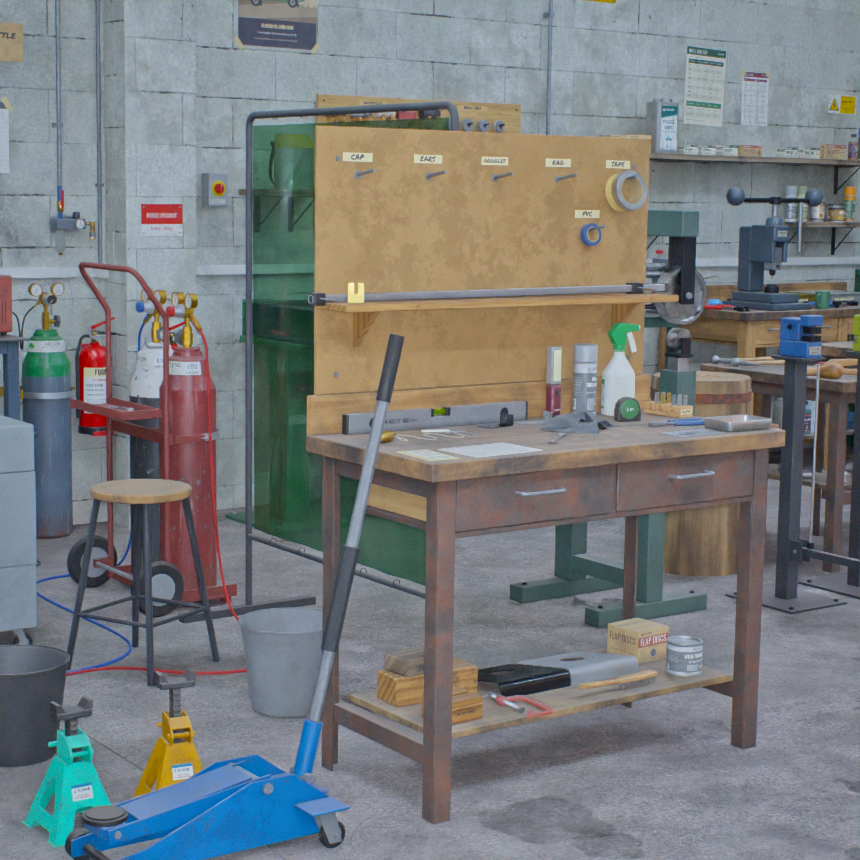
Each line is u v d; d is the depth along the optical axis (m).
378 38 8.418
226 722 4.942
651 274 8.820
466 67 8.740
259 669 4.985
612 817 4.235
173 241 7.675
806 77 10.149
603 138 4.902
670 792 4.418
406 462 4.096
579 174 4.866
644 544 6.183
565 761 4.647
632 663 4.774
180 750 4.214
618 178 4.879
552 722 4.988
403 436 4.452
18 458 5.510
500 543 7.521
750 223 10.024
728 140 9.847
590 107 9.235
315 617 5.195
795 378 6.391
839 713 5.116
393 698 4.437
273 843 4.033
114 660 5.541
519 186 4.749
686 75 9.598
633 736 4.870
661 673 4.781
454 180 4.621
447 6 8.629
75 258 7.647
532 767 4.595
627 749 4.756
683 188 9.690
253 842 3.944
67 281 7.638
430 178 4.572
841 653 5.791
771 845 4.067
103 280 7.735
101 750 4.679
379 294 4.470
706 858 3.981
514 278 4.777
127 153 7.499
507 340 4.788
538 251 4.814
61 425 7.426
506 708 4.435
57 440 7.421
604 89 9.277
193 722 4.937
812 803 4.353
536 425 4.701
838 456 6.972
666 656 4.792
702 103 9.690
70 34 7.511
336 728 4.587
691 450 4.485
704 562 6.925
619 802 4.340
